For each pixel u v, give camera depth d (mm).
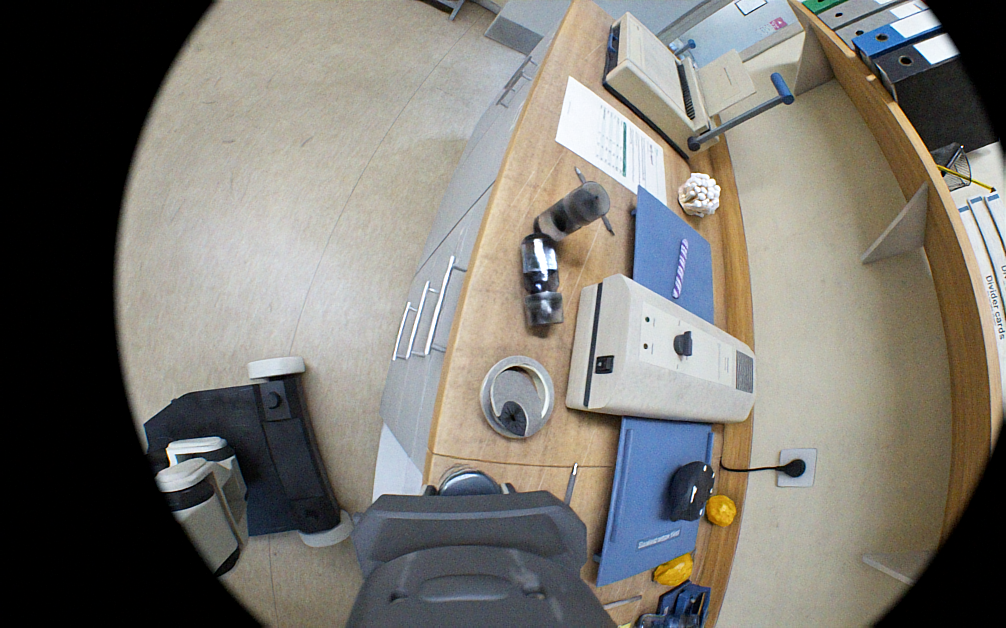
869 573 241
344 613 562
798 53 745
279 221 834
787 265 670
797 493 458
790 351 602
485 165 674
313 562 594
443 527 108
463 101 1450
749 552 468
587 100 589
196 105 548
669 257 550
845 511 357
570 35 632
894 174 444
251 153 760
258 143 780
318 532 558
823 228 608
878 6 282
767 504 498
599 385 351
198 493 185
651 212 548
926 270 370
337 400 864
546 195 461
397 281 1100
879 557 230
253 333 715
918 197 289
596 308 404
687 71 802
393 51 1228
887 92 302
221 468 297
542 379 366
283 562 518
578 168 519
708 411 447
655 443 423
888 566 191
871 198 508
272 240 809
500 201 408
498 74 1644
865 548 280
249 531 416
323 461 769
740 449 586
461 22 1552
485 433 326
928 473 248
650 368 356
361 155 1079
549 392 365
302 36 893
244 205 739
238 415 525
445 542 96
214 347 601
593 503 387
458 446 304
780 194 734
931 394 303
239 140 720
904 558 185
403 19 1286
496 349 360
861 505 336
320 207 947
